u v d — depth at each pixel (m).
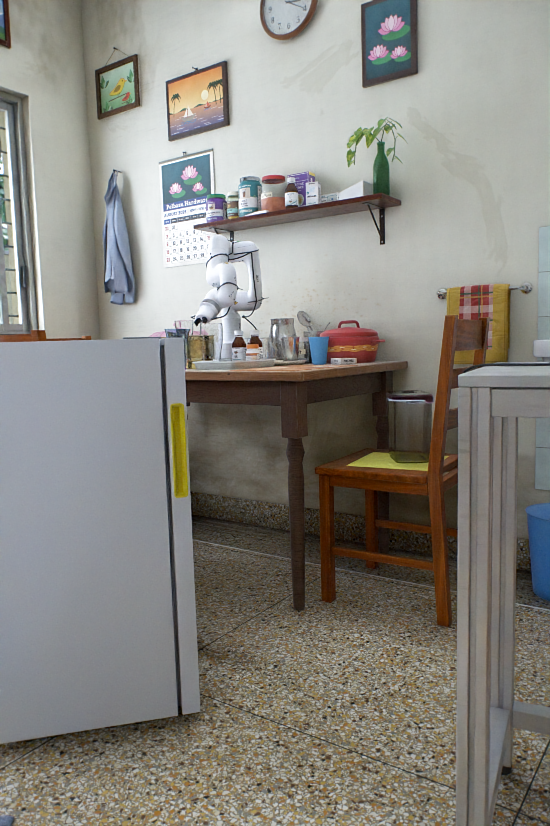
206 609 2.066
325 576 2.084
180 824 1.137
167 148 3.079
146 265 3.242
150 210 3.186
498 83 2.202
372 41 2.421
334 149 2.581
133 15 3.108
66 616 1.364
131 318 3.345
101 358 1.327
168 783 1.246
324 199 2.539
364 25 2.432
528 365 1.001
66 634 1.368
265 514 2.972
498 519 1.185
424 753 1.313
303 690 1.567
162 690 1.432
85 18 3.295
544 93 2.125
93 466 1.345
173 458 1.382
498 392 0.817
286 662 1.707
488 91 2.224
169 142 3.067
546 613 1.958
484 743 0.876
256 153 2.795
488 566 0.847
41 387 1.304
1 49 2.955
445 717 1.437
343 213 2.571
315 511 2.813
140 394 1.353
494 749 1.101
